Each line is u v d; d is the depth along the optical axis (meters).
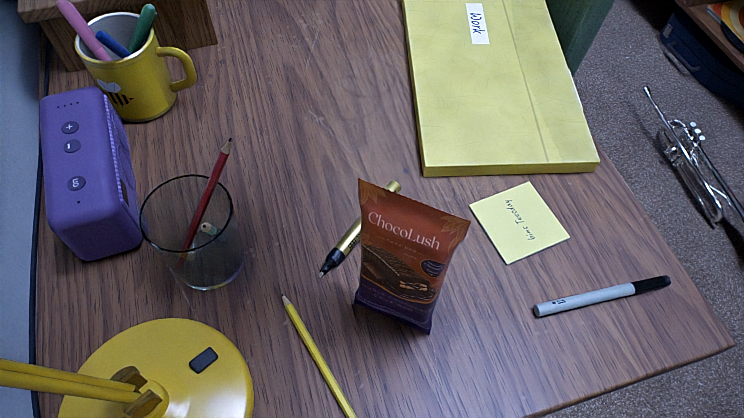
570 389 0.471
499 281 0.525
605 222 0.564
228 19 0.722
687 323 0.506
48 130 0.509
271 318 0.500
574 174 0.596
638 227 0.561
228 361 0.460
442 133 0.597
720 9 1.637
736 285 1.342
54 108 0.524
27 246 0.581
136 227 0.515
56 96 0.532
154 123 0.623
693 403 1.187
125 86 0.570
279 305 0.507
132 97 0.585
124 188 0.501
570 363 0.484
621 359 0.487
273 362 0.478
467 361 0.483
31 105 0.692
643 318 0.508
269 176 0.586
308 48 0.695
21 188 0.602
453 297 0.515
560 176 0.594
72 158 0.492
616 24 1.864
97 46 0.567
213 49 0.690
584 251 0.545
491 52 0.668
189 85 0.614
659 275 0.532
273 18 0.725
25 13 0.576
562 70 0.654
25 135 0.650
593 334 0.498
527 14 0.709
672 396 1.194
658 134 1.601
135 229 0.512
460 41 0.678
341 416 0.455
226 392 0.445
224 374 0.453
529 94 0.632
